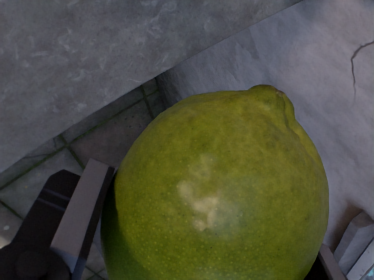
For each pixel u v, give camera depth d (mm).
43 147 1425
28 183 1488
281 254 74
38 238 60
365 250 820
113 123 1606
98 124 1552
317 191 83
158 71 413
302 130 91
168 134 77
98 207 72
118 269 77
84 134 1529
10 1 252
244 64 780
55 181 77
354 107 545
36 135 357
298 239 77
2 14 254
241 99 83
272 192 73
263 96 85
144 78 406
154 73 411
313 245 83
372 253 797
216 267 70
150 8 348
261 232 71
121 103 1558
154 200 72
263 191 72
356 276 949
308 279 99
